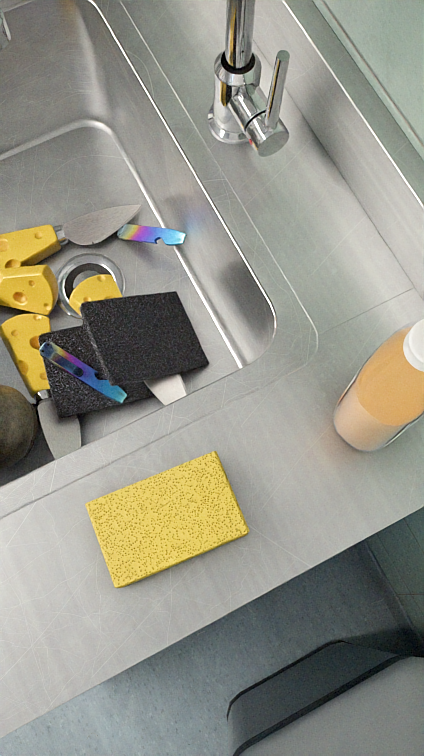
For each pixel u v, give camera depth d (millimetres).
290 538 580
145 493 555
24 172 900
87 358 799
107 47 767
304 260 652
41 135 910
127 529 547
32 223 880
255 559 575
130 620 561
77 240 859
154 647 555
